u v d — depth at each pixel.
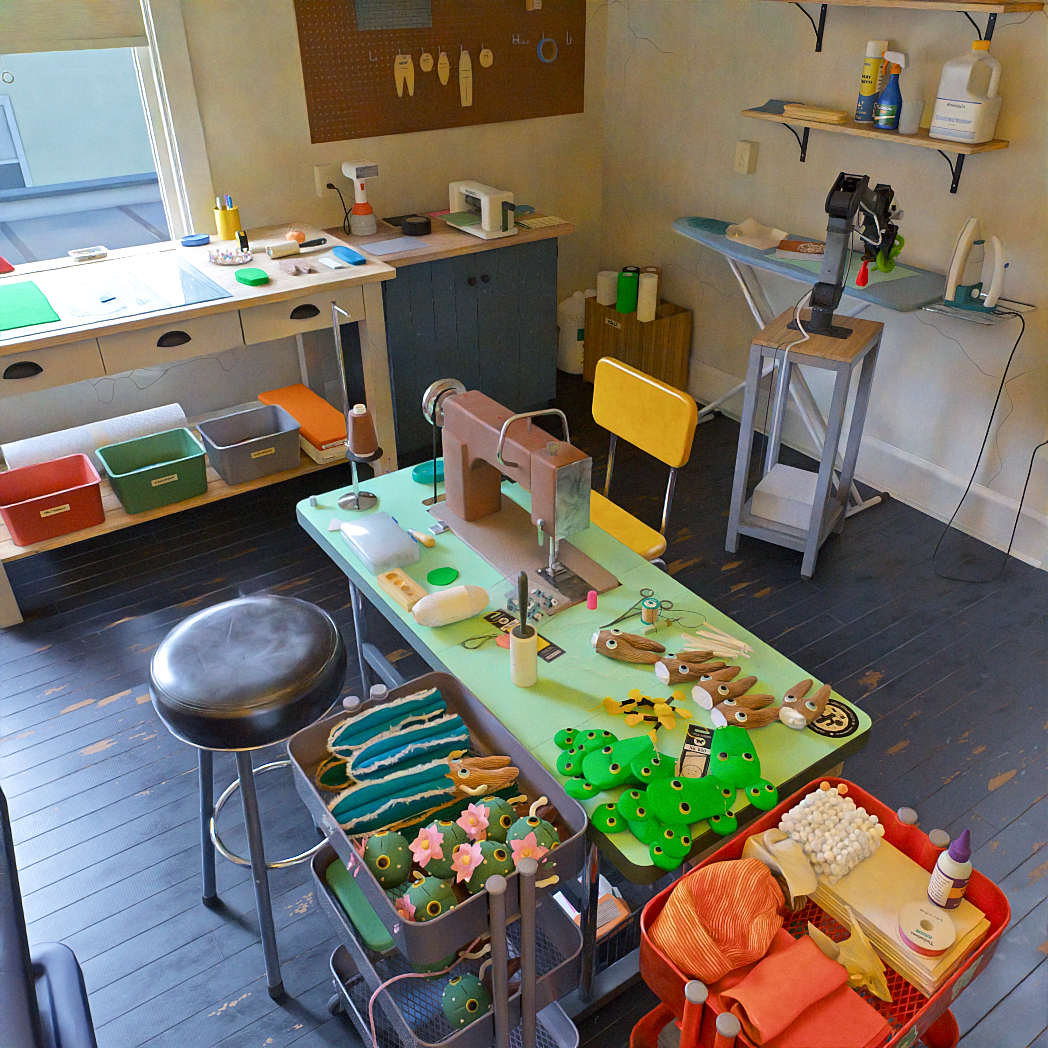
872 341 2.891
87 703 2.650
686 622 1.751
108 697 2.670
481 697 1.580
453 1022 1.417
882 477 3.633
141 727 2.567
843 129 3.100
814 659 2.795
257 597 1.818
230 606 1.787
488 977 1.485
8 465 3.194
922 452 3.468
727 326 4.096
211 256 3.182
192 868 2.174
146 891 2.122
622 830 1.328
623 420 2.545
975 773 2.409
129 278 3.042
